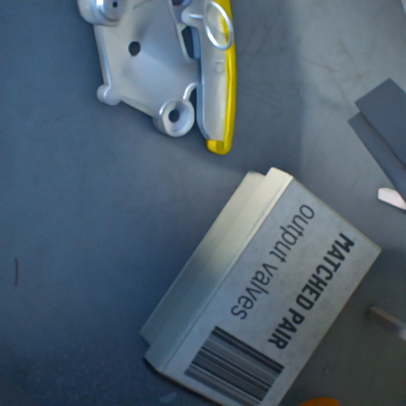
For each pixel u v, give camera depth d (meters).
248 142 0.348
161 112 0.315
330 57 0.356
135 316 0.346
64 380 0.338
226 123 0.329
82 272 0.328
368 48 0.365
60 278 0.324
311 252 0.337
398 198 0.379
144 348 0.352
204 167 0.341
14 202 0.306
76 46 0.300
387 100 0.091
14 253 0.311
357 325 0.411
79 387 0.342
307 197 0.328
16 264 0.313
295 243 0.332
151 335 0.340
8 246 0.309
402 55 0.375
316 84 0.357
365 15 0.359
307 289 0.342
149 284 0.344
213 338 0.325
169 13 0.306
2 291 0.313
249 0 0.329
